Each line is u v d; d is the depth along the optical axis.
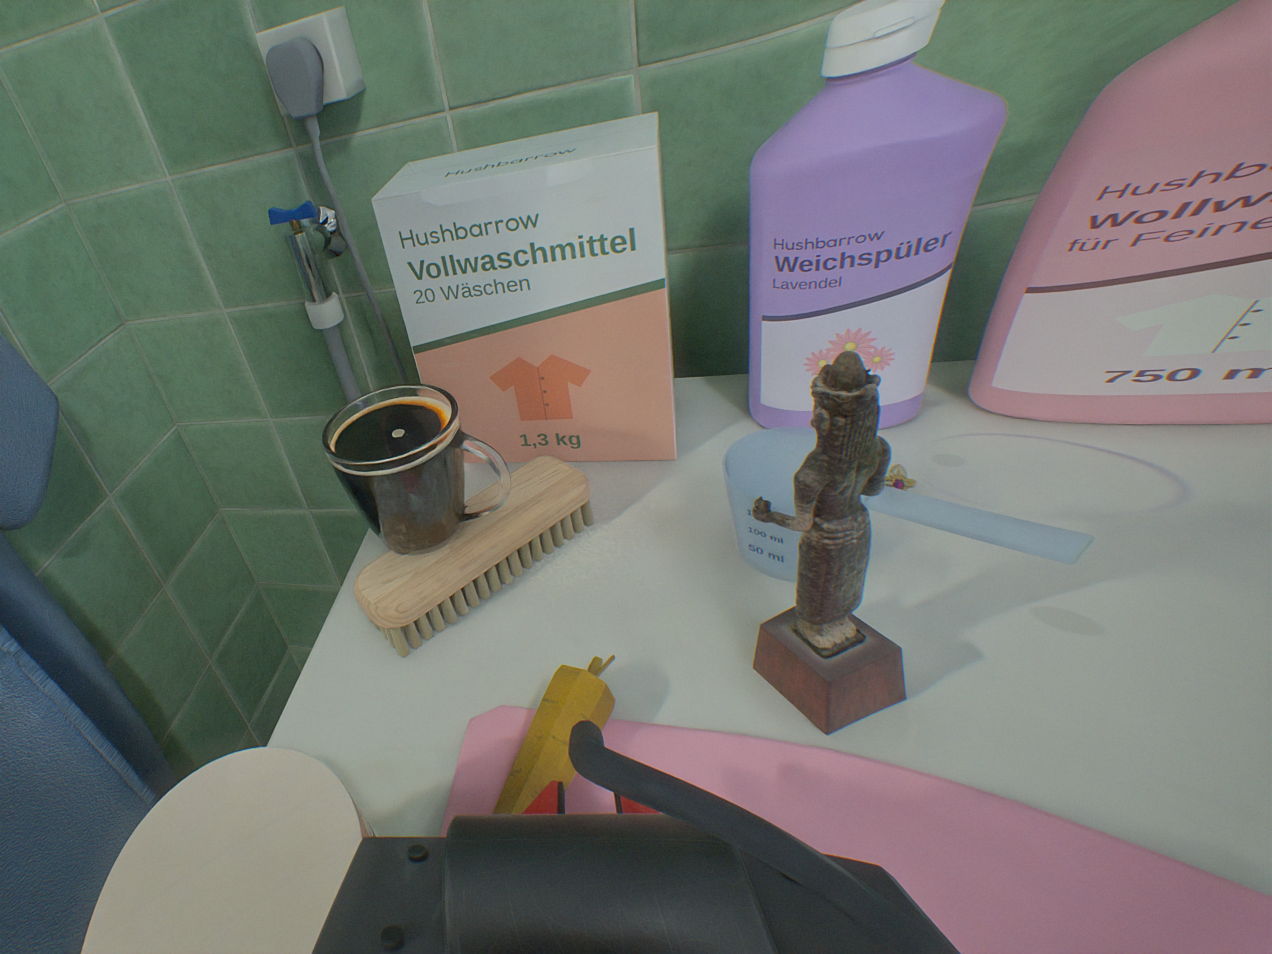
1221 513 0.382
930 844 0.281
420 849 0.192
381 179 0.644
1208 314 0.396
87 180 0.749
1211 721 0.313
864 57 0.367
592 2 0.514
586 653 0.383
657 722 0.340
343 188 0.661
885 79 0.372
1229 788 0.298
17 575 0.605
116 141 0.710
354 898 0.178
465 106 0.586
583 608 0.409
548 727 0.320
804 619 0.304
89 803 0.601
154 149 0.703
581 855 0.158
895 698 0.319
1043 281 0.407
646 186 0.396
